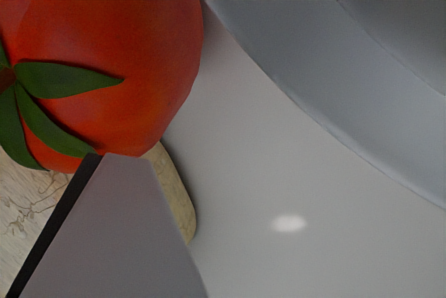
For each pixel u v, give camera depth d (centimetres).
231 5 7.0
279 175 18.1
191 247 21.7
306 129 16.7
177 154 19.2
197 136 18.5
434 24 5.4
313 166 17.4
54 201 16.9
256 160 18.1
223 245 21.0
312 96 7.3
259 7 7.1
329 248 19.1
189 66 14.0
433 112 7.4
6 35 12.7
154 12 12.7
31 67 12.5
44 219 17.0
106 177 6.2
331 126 7.4
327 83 7.4
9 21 12.4
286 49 7.3
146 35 12.7
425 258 17.8
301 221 18.9
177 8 13.3
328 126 7.4
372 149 7.4
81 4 12.1
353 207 17.7
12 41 12.7
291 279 20.6
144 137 14.0
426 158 7.4
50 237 5.1
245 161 18.3
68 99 12.9
